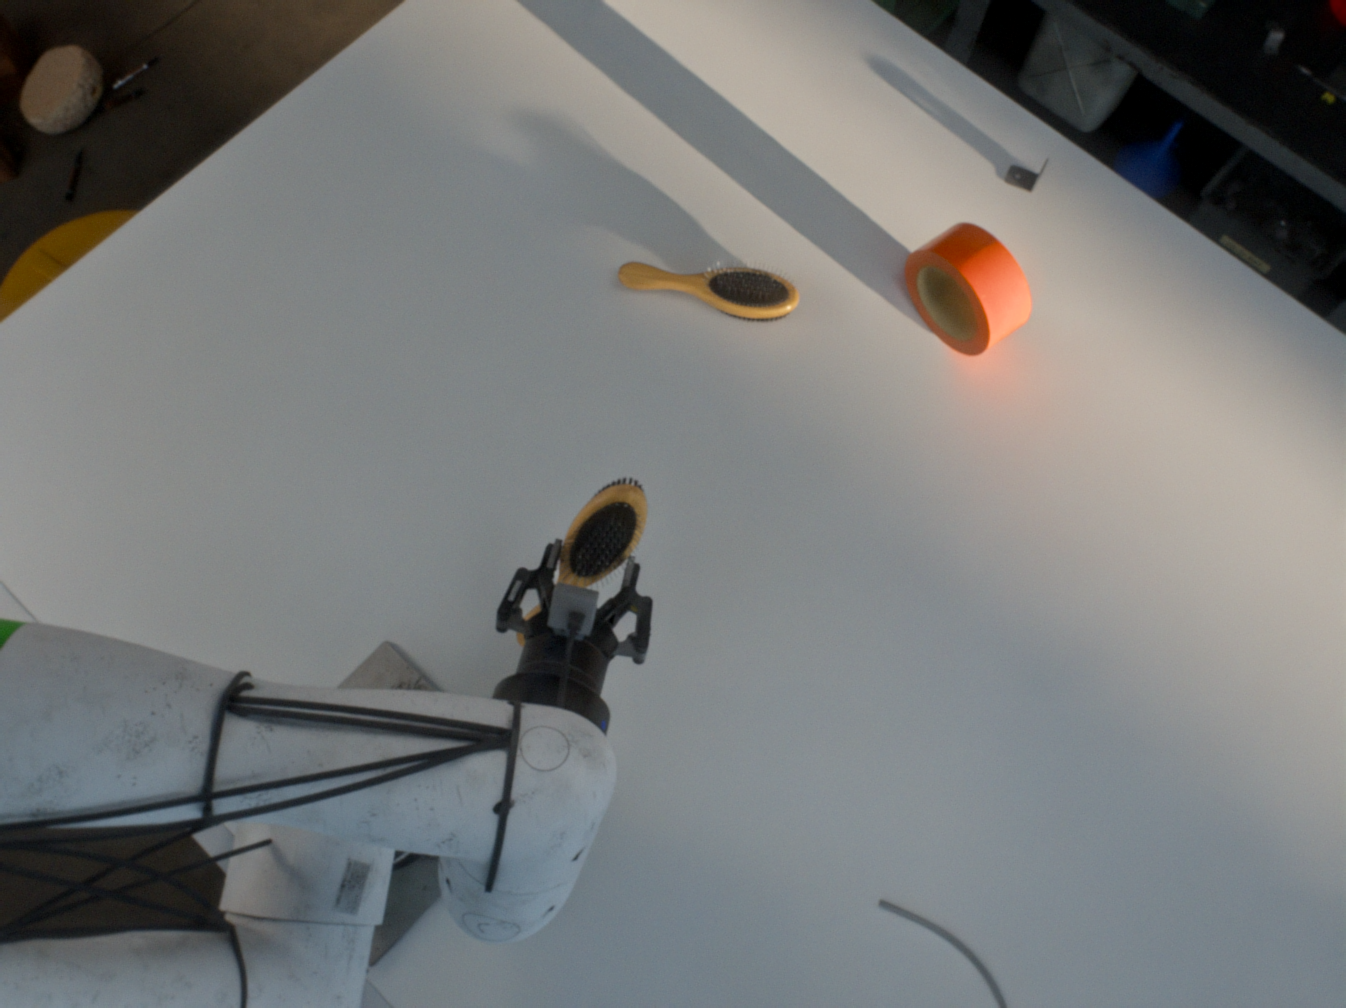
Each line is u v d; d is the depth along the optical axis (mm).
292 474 1326
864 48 1527
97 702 672
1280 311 1399
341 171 1461
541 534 1302
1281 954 1158
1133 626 1269
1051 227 1437
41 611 1272
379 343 1381
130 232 1431
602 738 749
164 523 1306
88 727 666
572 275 1412
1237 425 1349
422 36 1531
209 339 1382
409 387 1362
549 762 720
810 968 1153
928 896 1176
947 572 1289
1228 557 1296
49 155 2339
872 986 1148
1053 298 1404
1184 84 1818
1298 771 1218
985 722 1234
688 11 1546
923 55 1523
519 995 1144
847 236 1432
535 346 1380
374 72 1512
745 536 1302
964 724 1233
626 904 1172
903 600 1278
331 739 703
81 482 1322
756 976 1150
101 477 1324
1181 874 1183
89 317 1392
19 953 753
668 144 1476
